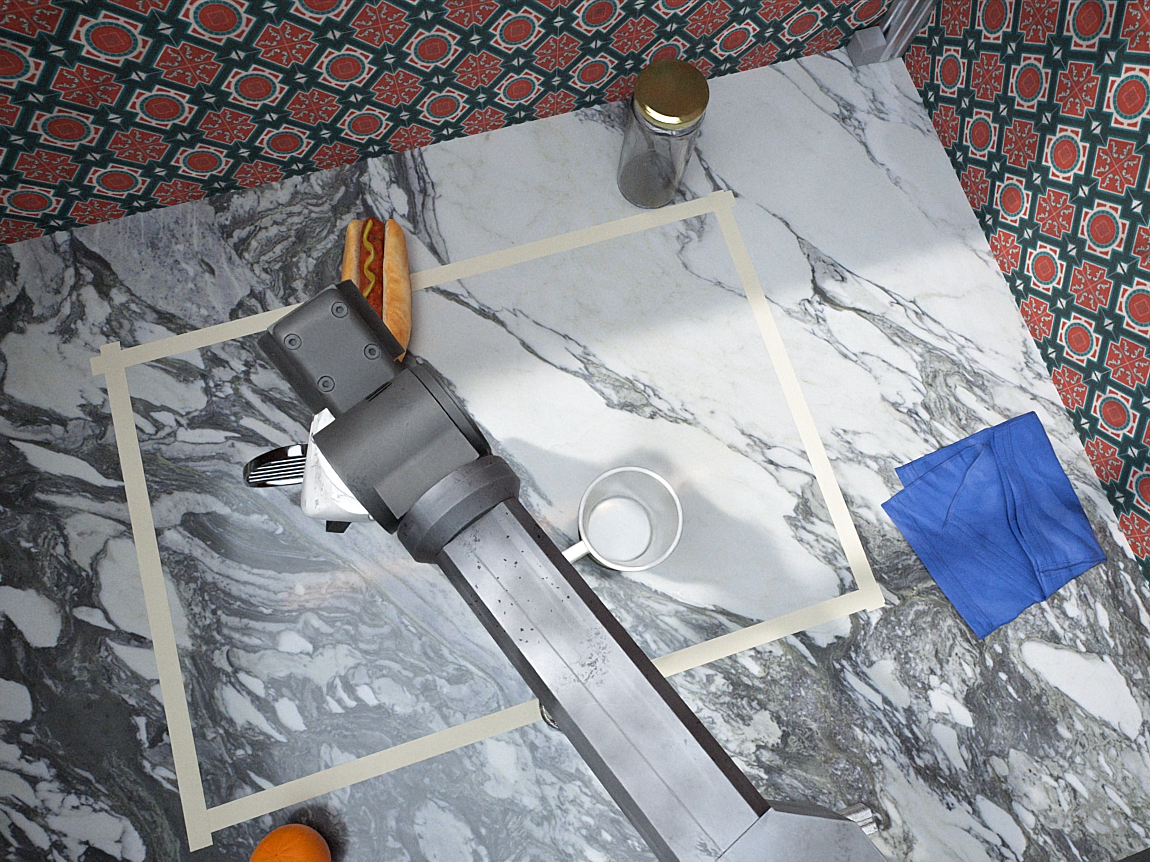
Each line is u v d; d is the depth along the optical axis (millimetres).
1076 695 693
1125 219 634
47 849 608
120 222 737
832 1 760
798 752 665
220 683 646
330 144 731
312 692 649
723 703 670
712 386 739
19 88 564
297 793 630
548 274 755
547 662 282
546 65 719
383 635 664
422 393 311
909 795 662
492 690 659
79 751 626
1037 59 673
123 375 702
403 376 320
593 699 276
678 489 712
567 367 733
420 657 662
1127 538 729
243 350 715
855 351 758
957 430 745
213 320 720
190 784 626
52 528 666
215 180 729
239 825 622
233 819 622
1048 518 716
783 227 785
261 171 737
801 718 671
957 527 715
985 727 680
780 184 796
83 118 609
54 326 709
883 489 726
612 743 270
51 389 695
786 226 785
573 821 639
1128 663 703
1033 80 683
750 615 690
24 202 678
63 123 608
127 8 530
